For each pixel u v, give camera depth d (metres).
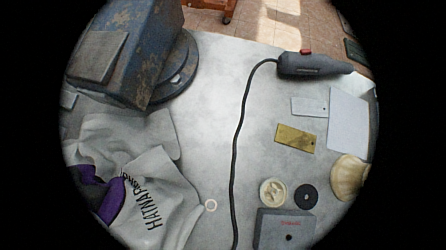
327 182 0.201
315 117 0.231
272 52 0.267
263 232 0.161
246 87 0.232
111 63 0.130
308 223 0.163
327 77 0.254
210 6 1.276
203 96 0.240
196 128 0.224
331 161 0.210
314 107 0.233
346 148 0.214
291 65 0.222
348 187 0.176
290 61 0.220
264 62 0.239
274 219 0.165
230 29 1.382
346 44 1.327
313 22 1.451
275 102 0.238
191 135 0.221
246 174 0.206
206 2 1.244
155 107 0.234
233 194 0.198
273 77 0.251
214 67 0.256
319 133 0.223
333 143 0.217
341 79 0.254
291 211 0.183
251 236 0.181
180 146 0.216
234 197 0.197
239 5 1.495
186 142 0.218
